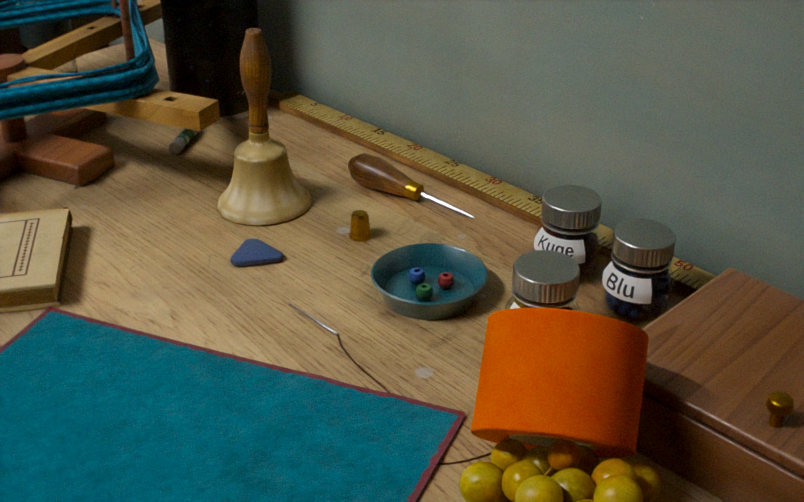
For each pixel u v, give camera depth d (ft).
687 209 2.502
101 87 2.738
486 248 2.675
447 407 2.118
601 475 1.646
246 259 2.603
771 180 2.282
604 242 2.633
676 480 1.911
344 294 2.493
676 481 1.909
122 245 2.711
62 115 3.325
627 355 1.723
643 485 1.706
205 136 3.318
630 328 1.735
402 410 2.096
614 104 2.553
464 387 2.175
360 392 2.153
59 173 3.027
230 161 3.149
